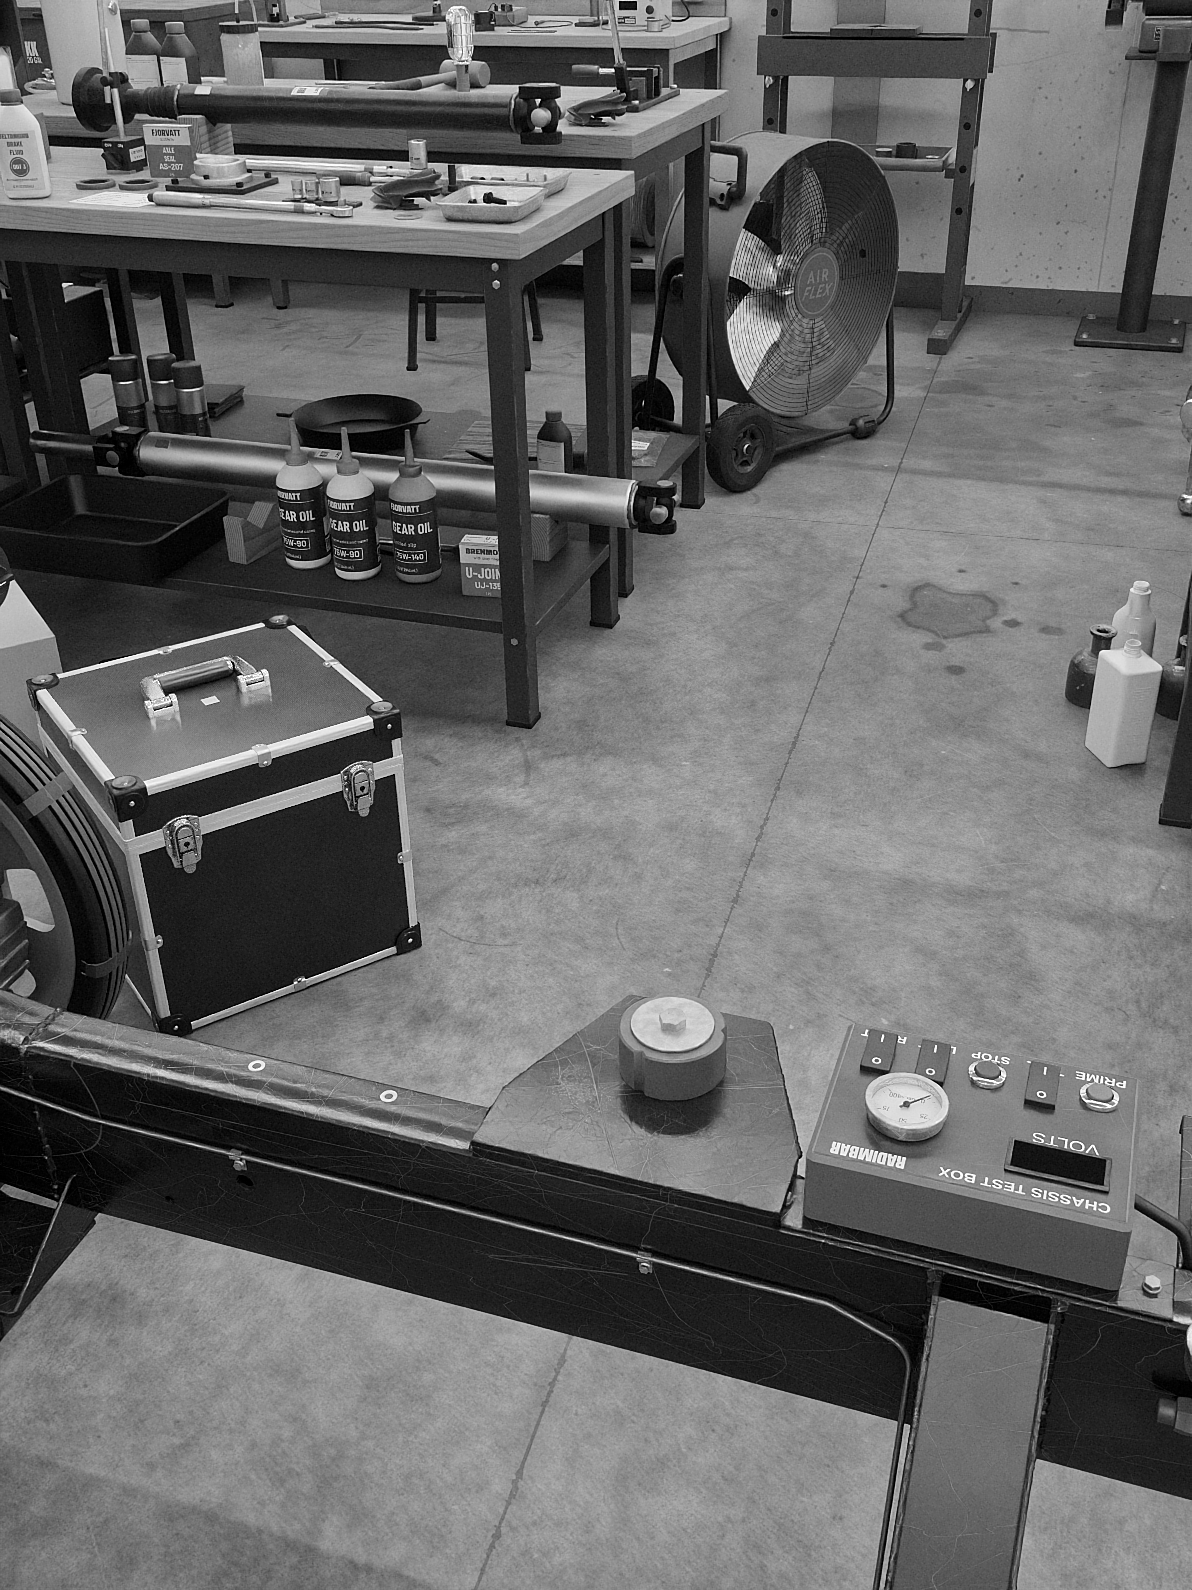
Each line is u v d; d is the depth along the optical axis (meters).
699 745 2.716
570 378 4.687
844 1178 1.101
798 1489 1.471
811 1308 1.156
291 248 2.488
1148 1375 1.078
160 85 3.115
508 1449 1.513
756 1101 1.225
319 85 3.469
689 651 3.042
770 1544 1.424
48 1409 1.564
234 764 1.929
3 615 2.698
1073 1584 1.388
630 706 2.847
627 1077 1.240
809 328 4.031
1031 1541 1.423
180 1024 2.043
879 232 4.022
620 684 2.925
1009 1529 1.039
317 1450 1.517
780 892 2.322
